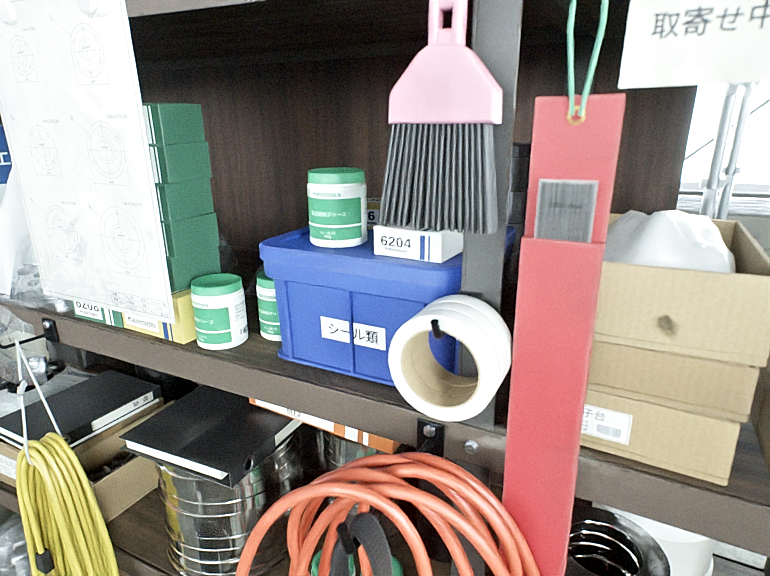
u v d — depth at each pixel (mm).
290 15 732
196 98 1293
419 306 595
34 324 935
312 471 1179
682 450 487
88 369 1769
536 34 897
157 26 819
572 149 424
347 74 1086
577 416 477
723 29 374
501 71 453
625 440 511
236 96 1234
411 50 1005
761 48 367
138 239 737
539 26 858
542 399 488
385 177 483
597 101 407
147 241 729
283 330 711
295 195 1236
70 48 689
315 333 684
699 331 454
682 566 841
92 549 957
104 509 1089
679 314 457
